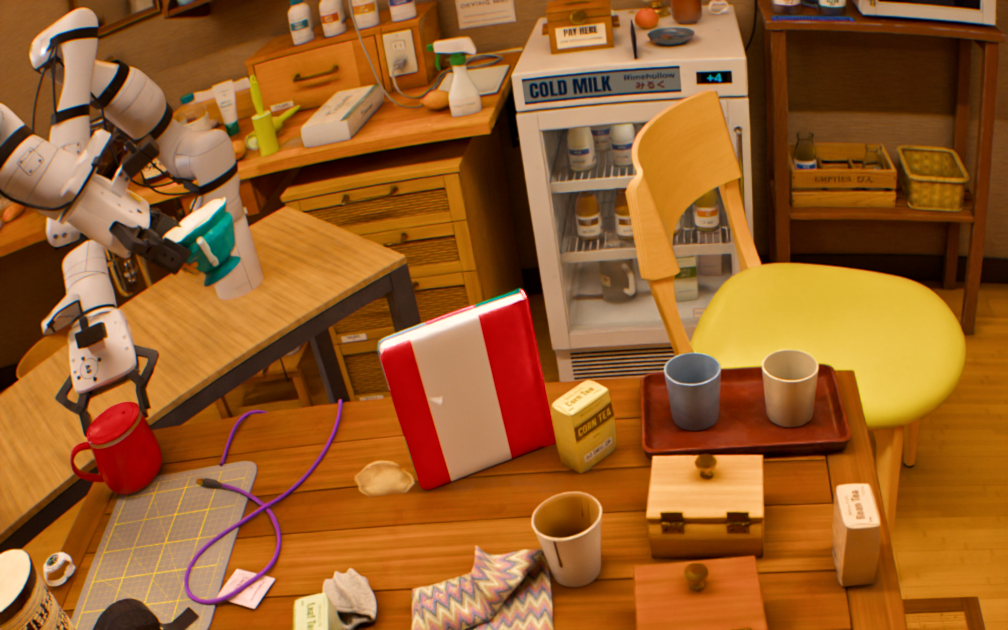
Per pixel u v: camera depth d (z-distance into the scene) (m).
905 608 1.948
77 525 1.186
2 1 1.689
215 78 2.116
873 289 1.837
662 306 1.607
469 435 1.125
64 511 1.347
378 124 1.899
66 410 1.447
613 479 1.147
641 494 1.129
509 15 2.077
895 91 2.239
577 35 1.791
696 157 1.707
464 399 1.088
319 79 1.990
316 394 2.533
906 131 2.330
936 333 1.741
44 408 1.464
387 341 1.017
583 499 1.027
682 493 1.040
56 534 2.291
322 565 1.095
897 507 2.122
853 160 2.335
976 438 2.251
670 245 1.542
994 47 1.867
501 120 2.318
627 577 1.053
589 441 1.133
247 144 1.913
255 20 1.997
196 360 1.479
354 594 1.022
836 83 2.233
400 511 1.140
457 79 1.801
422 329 1.024
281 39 2.007
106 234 0.869
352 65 1.972
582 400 1.106
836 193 2.245
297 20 1.868
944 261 2.609
